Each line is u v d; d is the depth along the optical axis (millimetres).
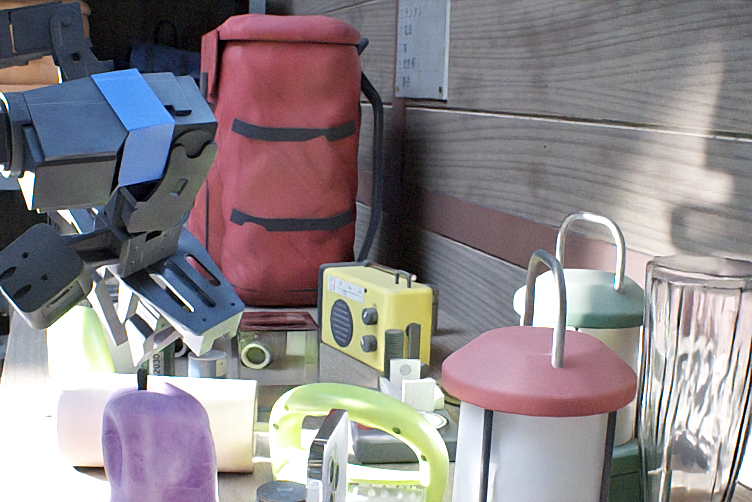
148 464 587
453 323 1338
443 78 1406
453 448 822
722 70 812
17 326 1222
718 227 826
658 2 900
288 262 1364
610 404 473
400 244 1612
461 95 1360
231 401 761
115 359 1020
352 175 1392
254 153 1336
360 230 1823
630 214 961
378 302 1083
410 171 1562
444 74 1403
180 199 591
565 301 471
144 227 594
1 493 713
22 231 2620
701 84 842
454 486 520
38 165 498
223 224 1375
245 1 2700
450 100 1398
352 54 1358
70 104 533
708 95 833
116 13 2601
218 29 1375
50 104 527
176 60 2415
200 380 781
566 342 500
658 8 900
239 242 1354
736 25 791
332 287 1174
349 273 1159
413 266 1557
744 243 793
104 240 601
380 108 1413
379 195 1414
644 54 927
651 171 924
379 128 1413
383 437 819
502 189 1242
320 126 1344
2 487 724
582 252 1048
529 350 485
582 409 467
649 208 929
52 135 511
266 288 1366
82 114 530
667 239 901
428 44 1459
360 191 1809
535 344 495
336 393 682
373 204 1441
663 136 903
